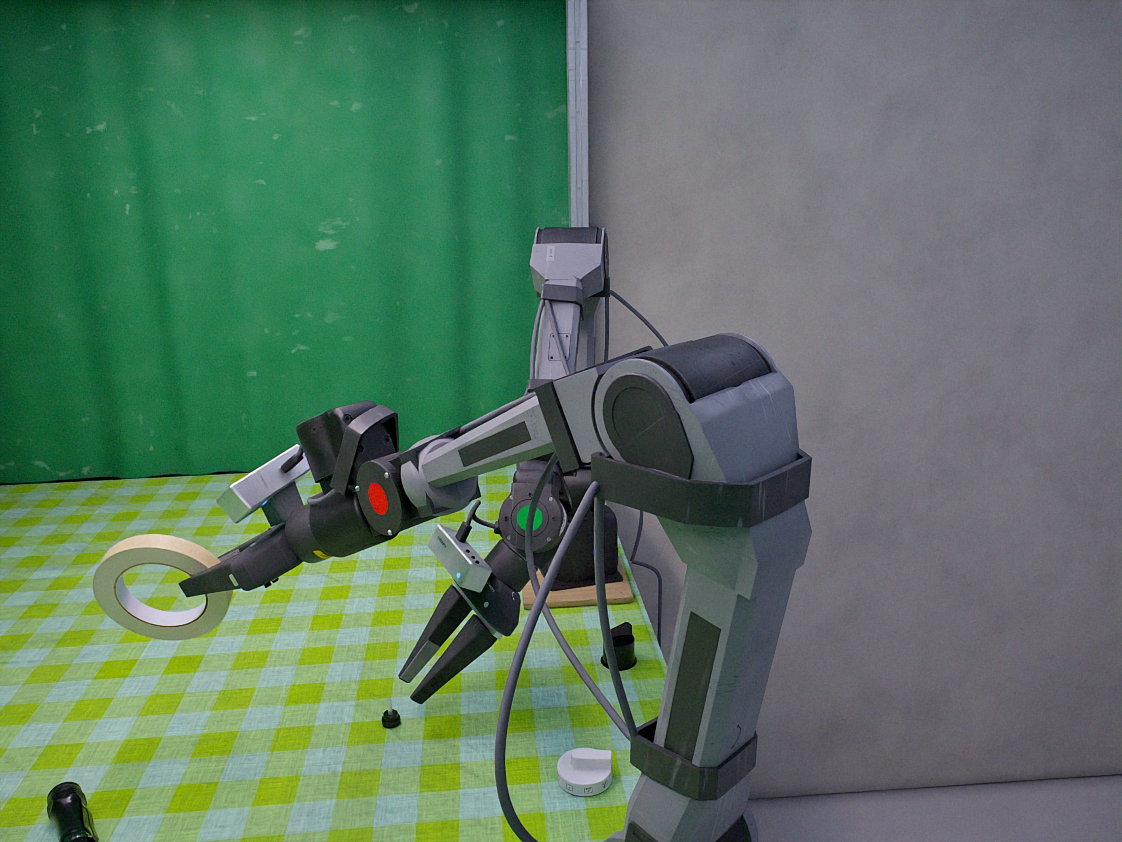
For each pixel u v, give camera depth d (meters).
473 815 0.751
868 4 1.423
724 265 1.538
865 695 1.841
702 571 0.436
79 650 1.006
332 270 1.455
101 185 1.374
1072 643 1.839
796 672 1.811
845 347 1.601
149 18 1.310
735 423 0.413
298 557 0.717
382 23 1.348
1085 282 1.596
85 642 1.022
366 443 0.670
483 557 1.211
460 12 1.357
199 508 1.390
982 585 1.779
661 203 1.497
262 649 1.001
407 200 1.438
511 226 1.459
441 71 1.375
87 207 1.384
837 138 1.485
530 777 0.794
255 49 1.340
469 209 1.454
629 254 1.520
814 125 1.476
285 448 1.544
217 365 1.485
